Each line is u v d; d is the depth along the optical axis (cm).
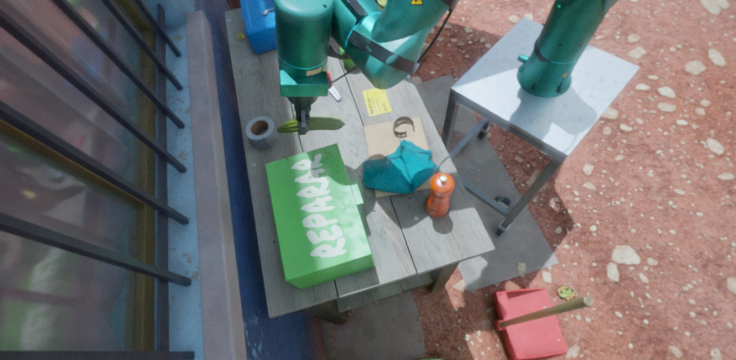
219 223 66.0
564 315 140.3
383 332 144.7
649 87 185.3
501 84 107.2
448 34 220.4
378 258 83.4
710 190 156.5
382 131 99.8
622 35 204.3
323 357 136.1
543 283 146.7
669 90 182.7
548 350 134.9
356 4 58.0
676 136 170.6
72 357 34.8
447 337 141.4
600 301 141.2
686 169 162.3
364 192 91.9
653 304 138.4
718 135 168.4
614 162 168.1
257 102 111.1
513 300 144.6
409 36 55.4
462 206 87.0
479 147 180.0
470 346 139.0
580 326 137.7
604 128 176.7
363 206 90.1
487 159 176.2
